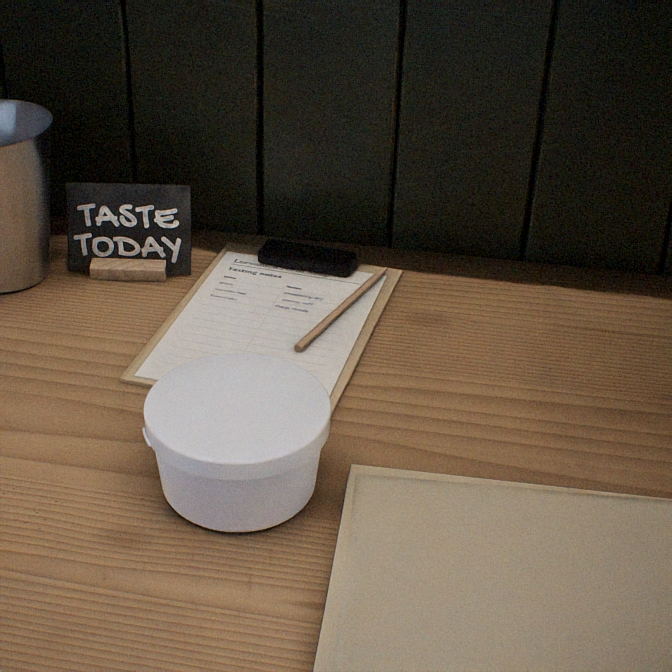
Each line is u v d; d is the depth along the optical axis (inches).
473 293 37.55
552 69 35.79
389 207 39.81
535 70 35.91
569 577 25.67
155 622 25.15
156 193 37.73
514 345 34.81
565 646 23.90
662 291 37.59
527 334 35.34
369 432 31.09
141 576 26.39
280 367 29.06
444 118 37.46
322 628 24.46
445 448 30.45
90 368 33.89
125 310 36.77
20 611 25.45
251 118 39.02
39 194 36.40
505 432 31.03
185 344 34.61
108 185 37.77
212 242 40.80
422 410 31.94
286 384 28.34
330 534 27.59
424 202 39.27
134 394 32.72
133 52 38.66
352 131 38.45
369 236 40.46
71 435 31.06
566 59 35.50
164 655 24.33
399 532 27.05
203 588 26.05
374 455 30.22
